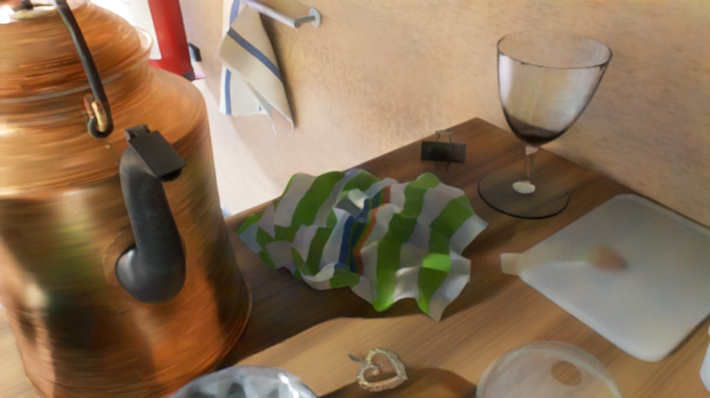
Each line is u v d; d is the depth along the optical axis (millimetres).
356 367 379
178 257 272
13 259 279
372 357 386
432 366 379
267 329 409
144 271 274
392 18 801
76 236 274
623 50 531
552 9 579
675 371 372
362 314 420
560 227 506
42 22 260
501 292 438
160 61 1468
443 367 378
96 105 251
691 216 536
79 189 260
